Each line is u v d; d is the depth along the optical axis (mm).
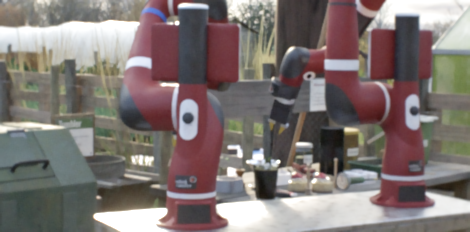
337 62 2772
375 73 2809
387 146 2848
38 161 2669
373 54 2800
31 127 2839
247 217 2594
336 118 2803
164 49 2496
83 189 2767
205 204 2428
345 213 2675
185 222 2422
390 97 2846
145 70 2600
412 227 2626
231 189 3165
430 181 3596
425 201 2815
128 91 2557
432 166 3935
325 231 2466
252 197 3080
